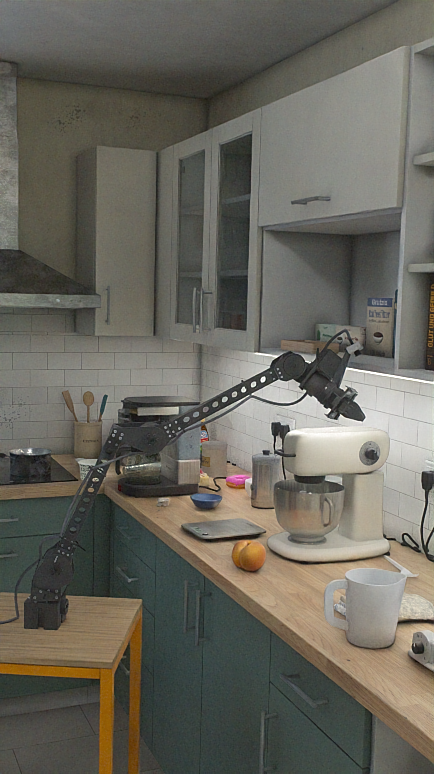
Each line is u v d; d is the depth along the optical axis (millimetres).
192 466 3199
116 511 3333
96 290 3576
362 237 2819
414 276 2083
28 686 3384
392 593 1836
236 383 3761
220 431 3934
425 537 2538
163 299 3586
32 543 3328
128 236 3602
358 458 2496
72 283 3452
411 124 2034
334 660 1785
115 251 3588
